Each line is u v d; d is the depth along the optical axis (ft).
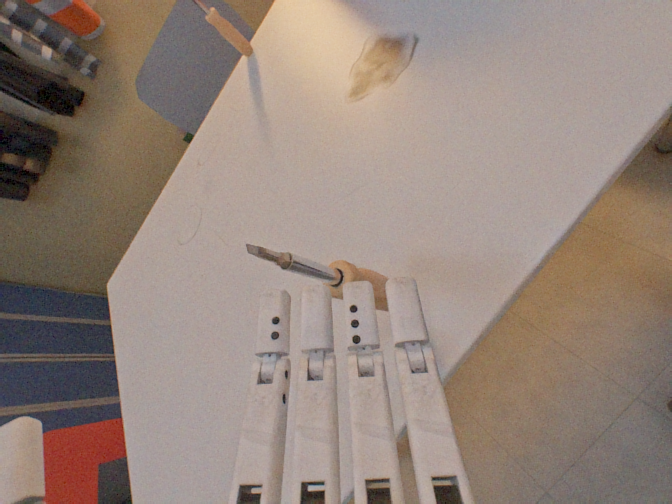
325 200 1.256
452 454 0.300
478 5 1.081
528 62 0.904
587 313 2.434
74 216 6.131
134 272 2.285
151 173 6.551
